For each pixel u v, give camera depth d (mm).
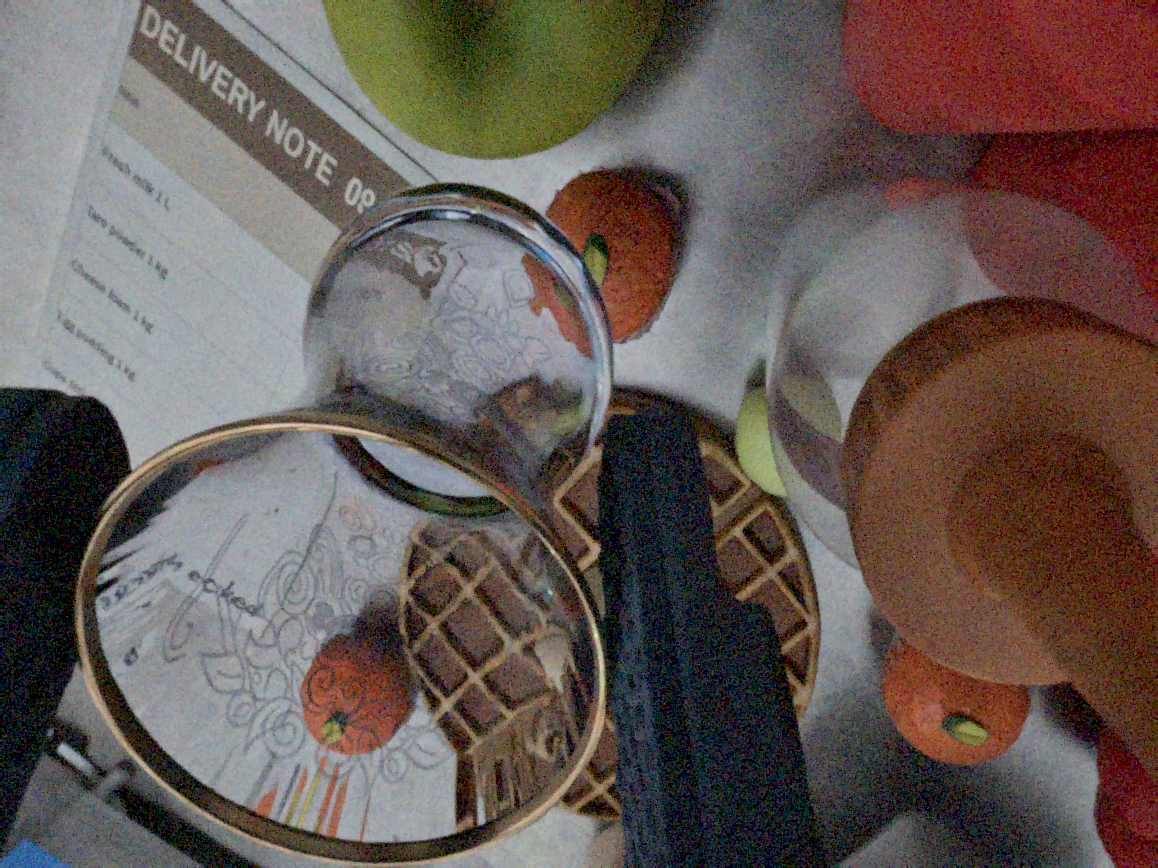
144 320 312
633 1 173
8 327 330
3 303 327
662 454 85
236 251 293
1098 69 87
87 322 319
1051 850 304
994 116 126
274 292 295
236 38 266
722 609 73
